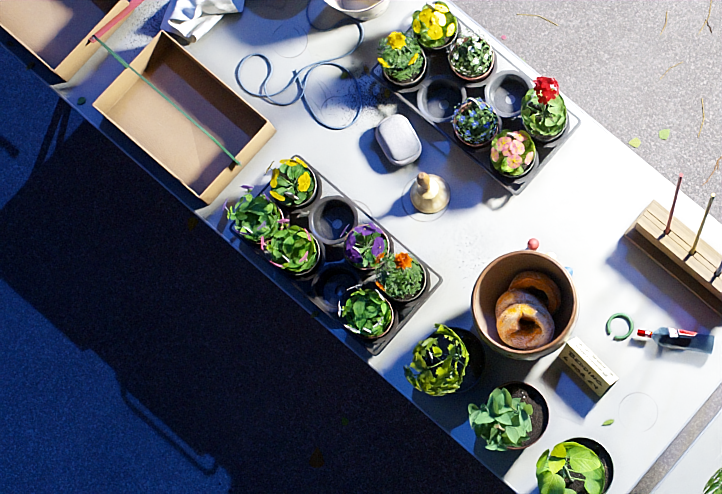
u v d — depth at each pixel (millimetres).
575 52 3753
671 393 2911
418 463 3583
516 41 3758
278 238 2930
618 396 2910
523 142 2885
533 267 2870
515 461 2889
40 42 3027
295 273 2858
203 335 3635
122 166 3706
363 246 2867
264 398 3609
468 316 2937
